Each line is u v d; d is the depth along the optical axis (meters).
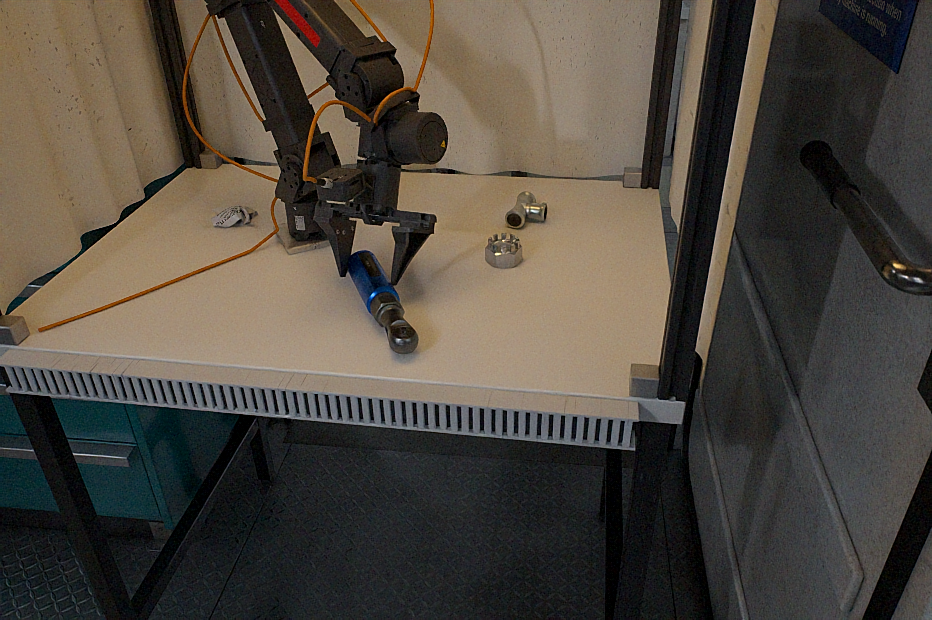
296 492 1.813
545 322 0.958
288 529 1.718
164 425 1.543
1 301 0.993
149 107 1.316
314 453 1.925
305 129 1.065
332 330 0.951
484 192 1.298
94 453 1.478
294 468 1.881
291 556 1.654
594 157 1.327
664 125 1.235
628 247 1.122
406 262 0.992
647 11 1.201
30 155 1.030
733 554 1.290
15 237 1.031
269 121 1.064
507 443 1.938
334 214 1.002
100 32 1.187
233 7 1.012
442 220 1.209
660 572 1.602
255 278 1.065
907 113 0.733
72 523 1.121
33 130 1.034
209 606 1.552
